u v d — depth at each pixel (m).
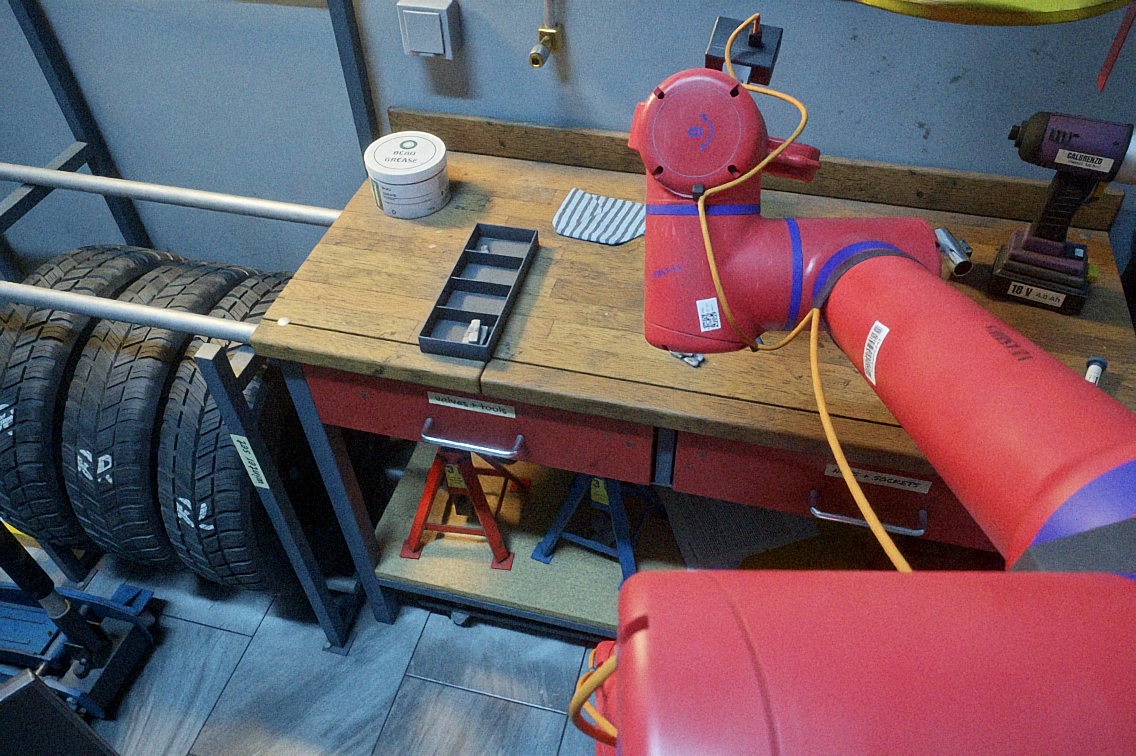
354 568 1.941
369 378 1.246
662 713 0.198
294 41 1.502
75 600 1.725
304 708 1.720
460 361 1.182
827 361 1.166
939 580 0.237
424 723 1.694
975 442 0.412
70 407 1.482
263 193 1.774
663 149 0.703
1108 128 1.061
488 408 1.225
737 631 0.214
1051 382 0.410
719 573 0.246
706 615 0.220
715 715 0.197
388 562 1.700
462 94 1.492
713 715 0.197
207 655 1.804
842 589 0.231
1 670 1.610
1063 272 1.189
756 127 0.685
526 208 1.428
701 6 1.283
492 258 1.308
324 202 1.749
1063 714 0.195
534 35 1.382
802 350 1.181
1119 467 0.317
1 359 1.511
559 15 1.348
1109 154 1.058
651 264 0.752
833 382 1.138
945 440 0.441
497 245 1.355
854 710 0.197
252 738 1.681
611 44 1.360
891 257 0.646
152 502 1.514
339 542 1.821
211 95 1.631
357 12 1.433
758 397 1.123
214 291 1.599
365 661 1.786
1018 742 0.192
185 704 1.732
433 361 1.183
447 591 1.671
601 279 1.296
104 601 1.708
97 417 1.472
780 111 1.367
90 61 1.647
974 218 1.381
